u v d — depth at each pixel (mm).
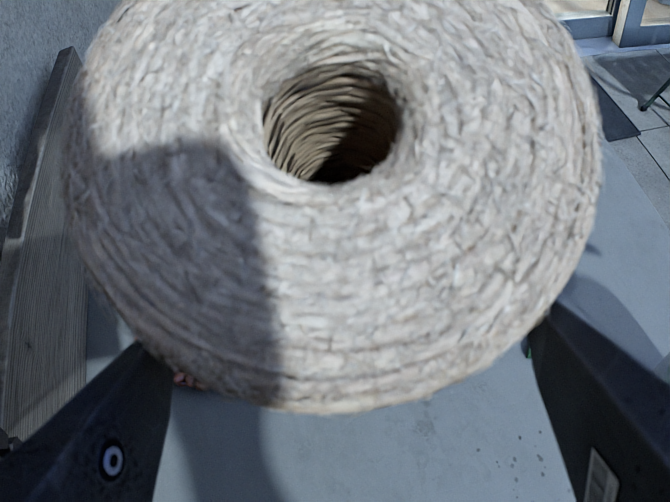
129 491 90
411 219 79
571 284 397
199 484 338
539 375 99
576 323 88
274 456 346
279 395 78
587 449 80
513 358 368
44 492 67
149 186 81
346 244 77
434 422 348
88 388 91
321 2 86
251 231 78
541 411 342
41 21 503
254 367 77
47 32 518
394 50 83
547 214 79
